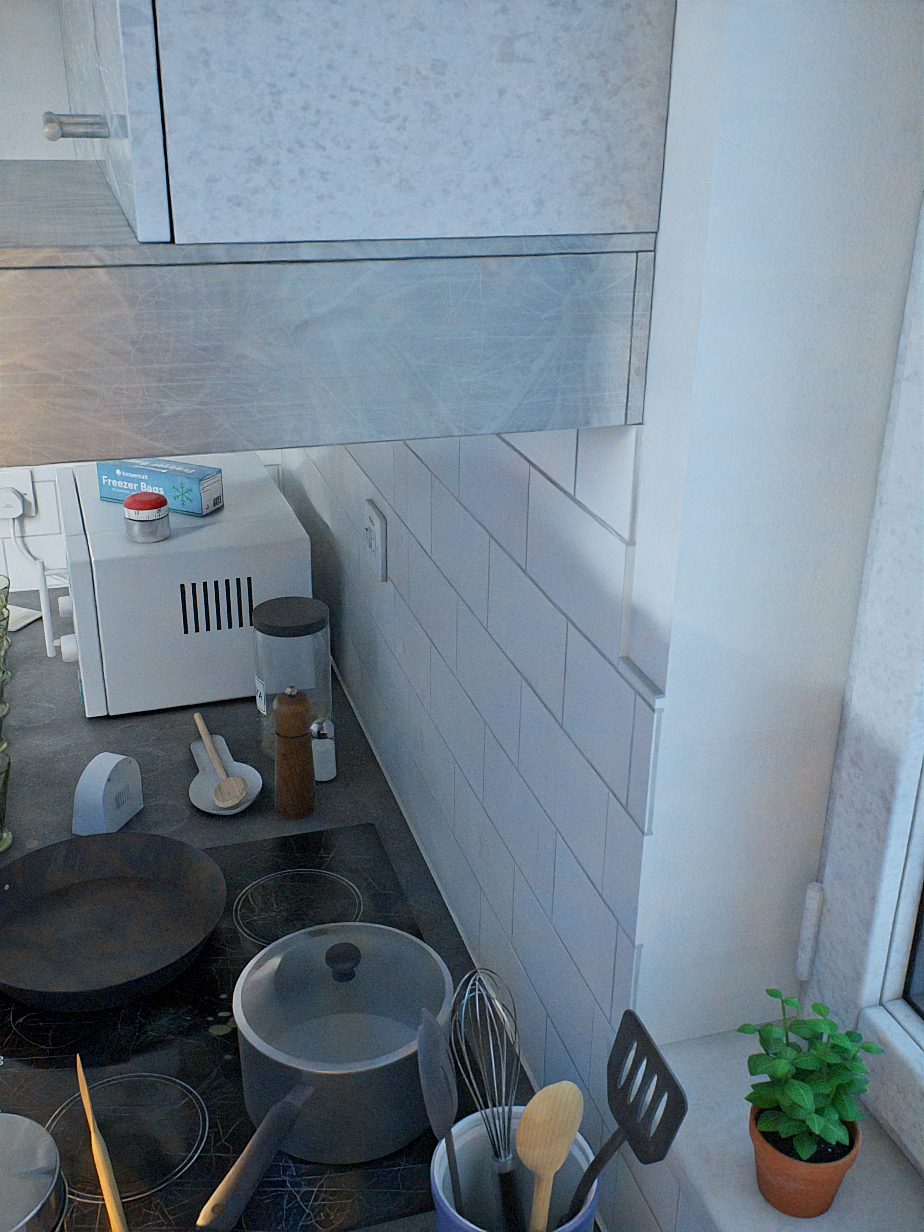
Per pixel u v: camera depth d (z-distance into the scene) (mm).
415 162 742
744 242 754
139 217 710
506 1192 977
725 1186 877
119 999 1296
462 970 1378
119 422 752
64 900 1463
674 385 805
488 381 810
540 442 1030
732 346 778
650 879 929
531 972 1207
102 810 1573
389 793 1704
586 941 1051
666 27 754
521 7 726
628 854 943
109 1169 1089
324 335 767
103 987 1263
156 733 1844
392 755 1707
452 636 1351
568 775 1050
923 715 808
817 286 780
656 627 870
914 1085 842
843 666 904
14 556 2301
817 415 816
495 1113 986
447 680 1390
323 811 1661
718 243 749
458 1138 974
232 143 708
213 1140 1153
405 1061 1102
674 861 929
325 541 2023
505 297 792
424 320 782
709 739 894
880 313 800
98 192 962
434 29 717
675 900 944
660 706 870
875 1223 852
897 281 795
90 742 1818
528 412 827
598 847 1001
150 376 746
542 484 1036
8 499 2225
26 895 1457
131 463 1962
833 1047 841
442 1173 948
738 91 717
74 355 729
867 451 838
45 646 2106
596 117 763
